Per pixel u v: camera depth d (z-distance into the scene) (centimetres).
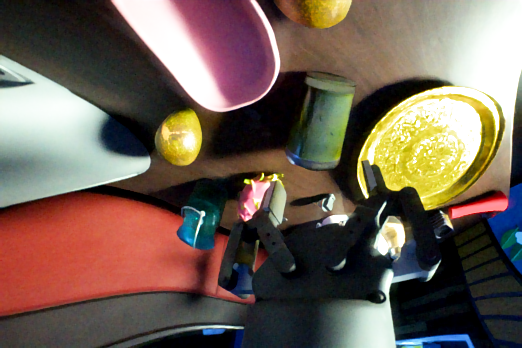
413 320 169.3
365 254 9.8
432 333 148.2
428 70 23.3
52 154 22.0
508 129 32.0
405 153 37.1
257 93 21.3
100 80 21.5
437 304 160.2
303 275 9.7
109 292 56.2
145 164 30.4
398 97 27.6
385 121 29.2
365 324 5.9
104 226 60.9
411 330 164.1
